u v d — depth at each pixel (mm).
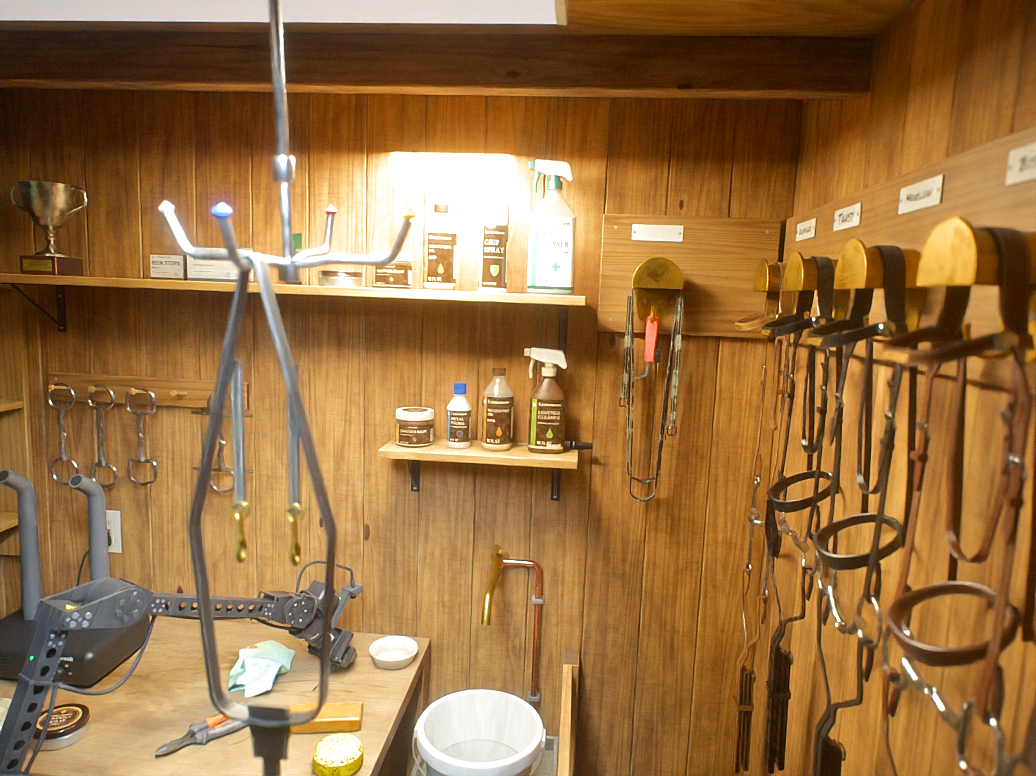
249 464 1764
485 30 1201
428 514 1739
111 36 1276
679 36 1192
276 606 1449
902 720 954
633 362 1566
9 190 1726
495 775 1369
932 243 725
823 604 1268
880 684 1025
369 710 1454
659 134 1575
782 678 1286
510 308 1654
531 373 1577
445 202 1636
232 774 1248
